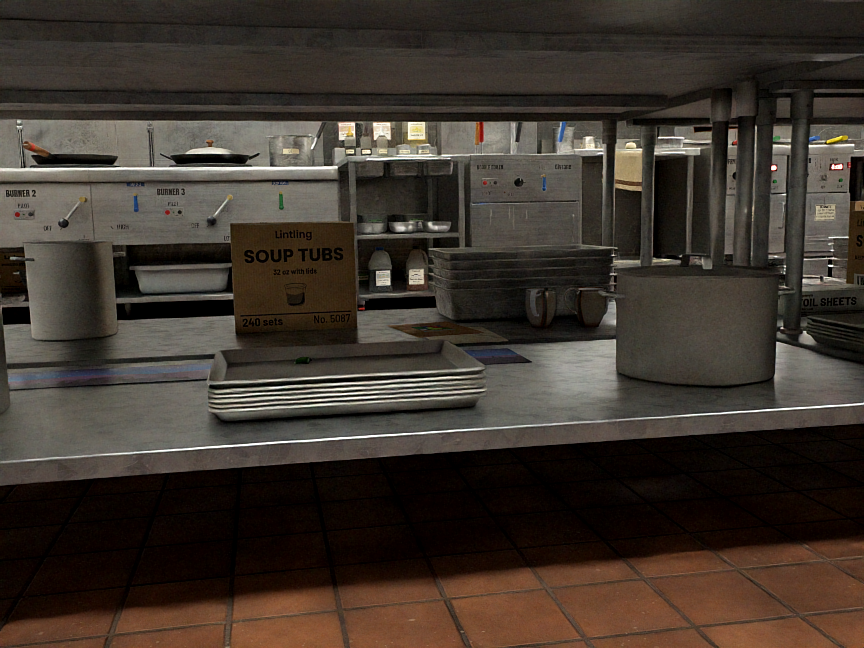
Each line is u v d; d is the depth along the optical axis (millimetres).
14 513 1695
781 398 1456
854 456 1970
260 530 1575
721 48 1643
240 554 1466
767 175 2258
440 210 5214
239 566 1417
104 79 2038
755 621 1201
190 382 1688
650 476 1847
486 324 2456
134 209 4003
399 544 1495
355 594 1304
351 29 1510
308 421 1354
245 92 2287
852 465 1904
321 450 1250
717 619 1208
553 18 1464
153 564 1433
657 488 1768
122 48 1493
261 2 1317
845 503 1665
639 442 2114
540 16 1447
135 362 1999
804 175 2113
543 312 2332
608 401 1455
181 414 1419
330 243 2382
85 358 1997
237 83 2128
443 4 1349
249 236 2331
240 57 1775
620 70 2037
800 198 2119
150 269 4192
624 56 1658
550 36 1578
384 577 1363
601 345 2045
